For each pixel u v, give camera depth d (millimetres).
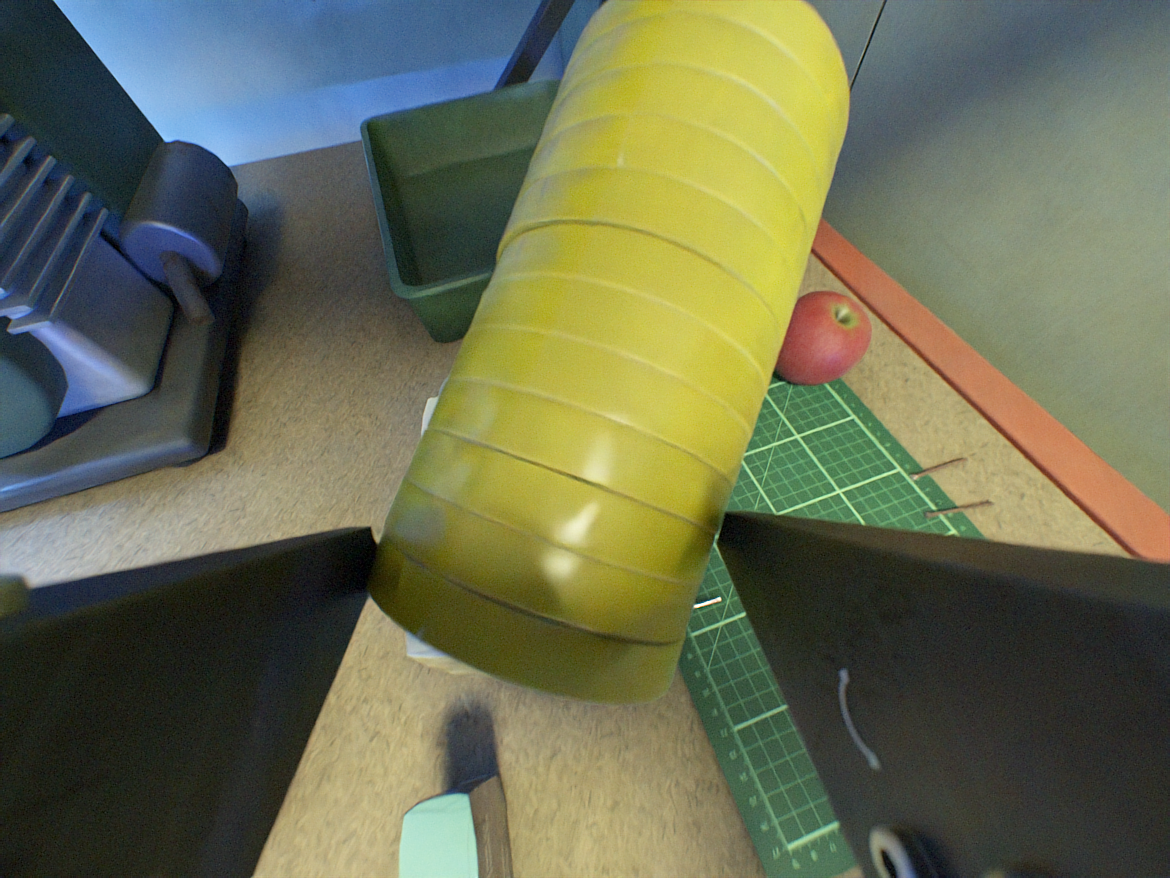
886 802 51
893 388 351
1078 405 353
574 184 85
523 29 1211
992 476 306
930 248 426
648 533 77
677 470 79
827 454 320
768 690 243
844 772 58
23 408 277
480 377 85
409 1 1102
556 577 72
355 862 218
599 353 77
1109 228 307
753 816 216
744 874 207
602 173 83
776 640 74
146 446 315
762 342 90
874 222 475
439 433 87
